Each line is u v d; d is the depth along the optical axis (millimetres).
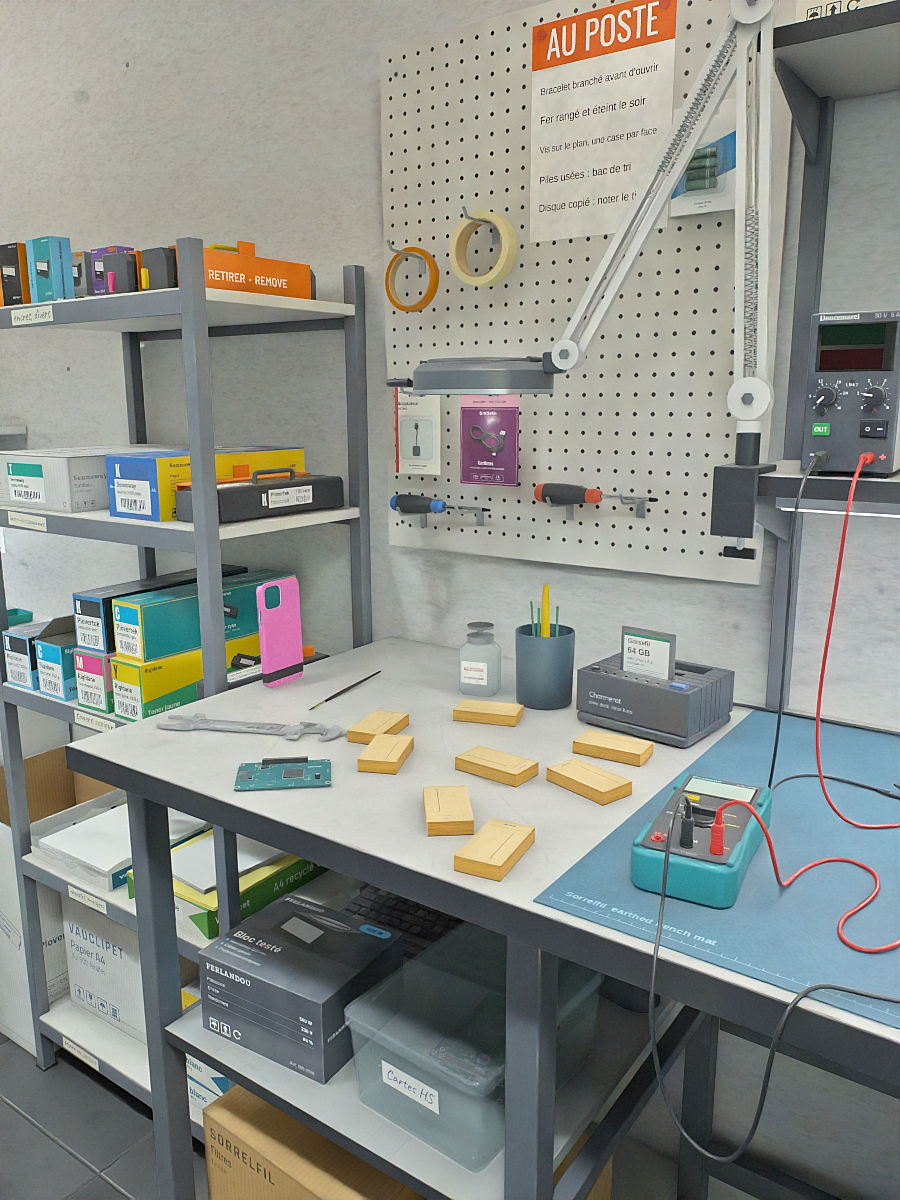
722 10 1092
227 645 1557
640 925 710
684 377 1195
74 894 1649
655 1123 1448
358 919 1253
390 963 1201
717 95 893
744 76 877
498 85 1274
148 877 1161
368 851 833
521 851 818
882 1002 619
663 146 927
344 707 1220
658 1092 1435
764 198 888
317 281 1546
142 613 1422
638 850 755
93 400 1956
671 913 726
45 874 1698
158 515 1362
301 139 1514
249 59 1548
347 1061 1139
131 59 1711
